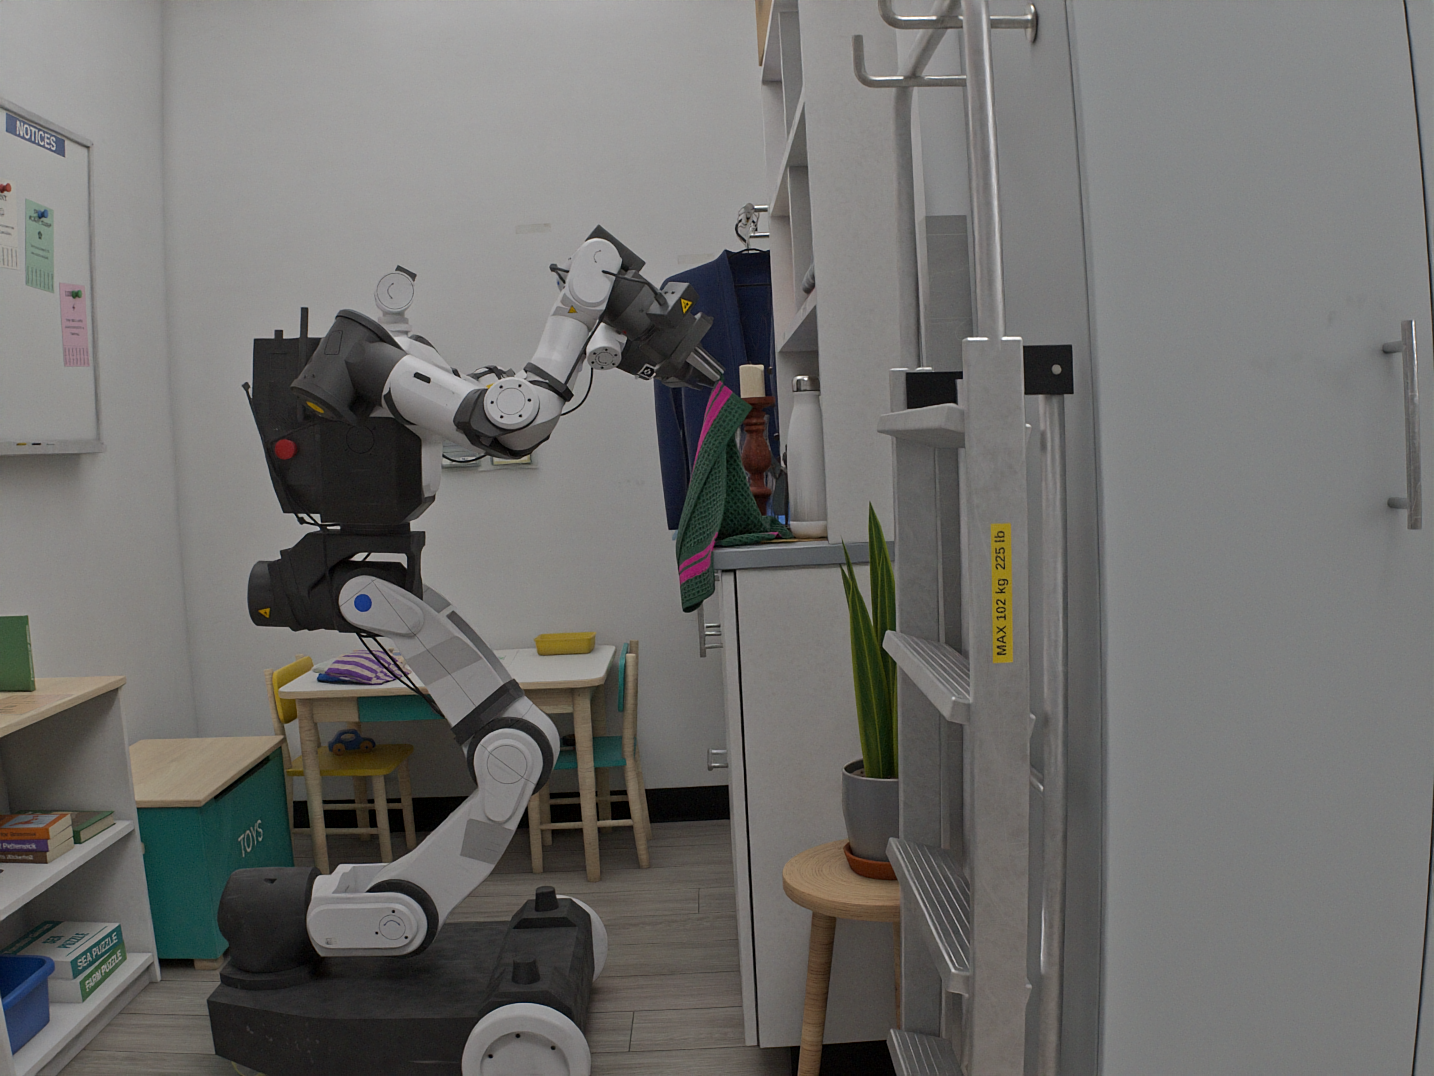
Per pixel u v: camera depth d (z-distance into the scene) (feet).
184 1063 7.344
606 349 8.296
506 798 7.095
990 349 3.356
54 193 9.501
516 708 7.214
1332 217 3.341
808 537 7.026
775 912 6.703
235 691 12.240
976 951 3.486
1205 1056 3.528
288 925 7.197
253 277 11.928
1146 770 3.457
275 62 11.763
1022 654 3.421
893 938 6.473
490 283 11.960
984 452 3.377
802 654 6.596
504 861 11.328
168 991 8.453
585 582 12.189
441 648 7.105
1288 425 3.386
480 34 11.768
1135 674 3.435
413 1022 6.755
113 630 10.519
